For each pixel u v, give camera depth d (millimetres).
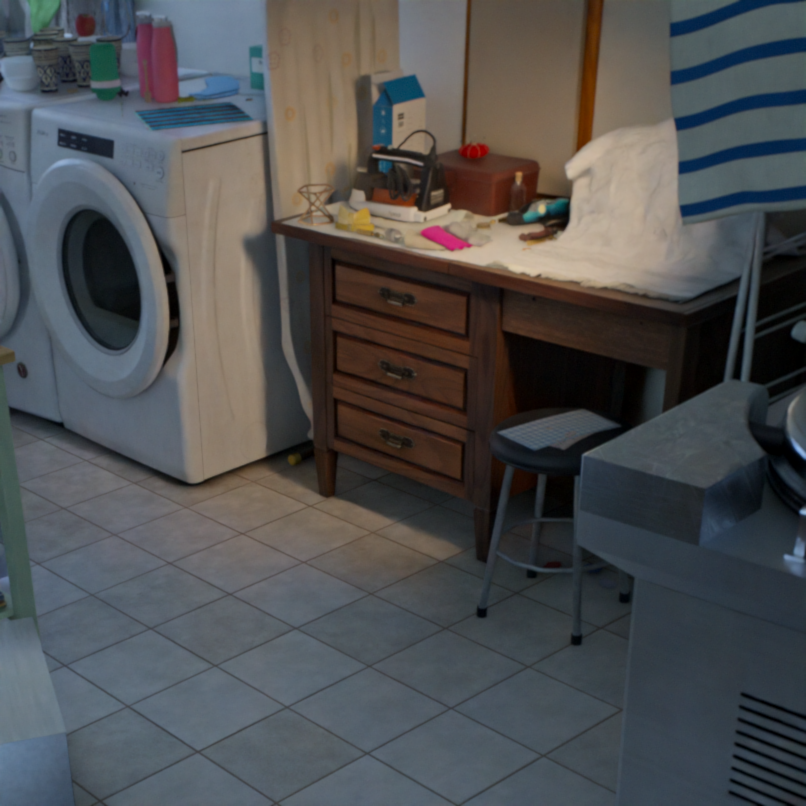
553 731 3081
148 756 3080
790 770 2214
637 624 2317
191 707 3240
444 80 4143
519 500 4099
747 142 1727
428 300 3605
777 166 1710
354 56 4046
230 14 4727
